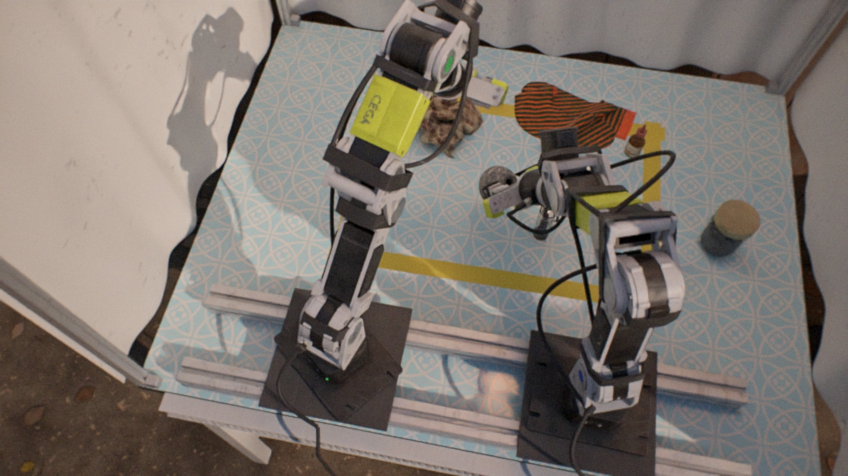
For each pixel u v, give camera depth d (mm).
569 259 1169
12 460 1778
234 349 1088
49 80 779
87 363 1908
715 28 1298
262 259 1168
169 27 1022
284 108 1333
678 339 1097
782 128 1310
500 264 1164
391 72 754
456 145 1289
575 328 1107
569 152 909
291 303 1078
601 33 1363
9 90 720
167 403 1048
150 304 1097
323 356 957
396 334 1052
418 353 1085
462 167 1264
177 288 1141
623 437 966
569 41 1371
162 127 1067
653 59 1364
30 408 1846
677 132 1305
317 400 1001
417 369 1072
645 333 799
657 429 1026
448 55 744
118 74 923
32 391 1869
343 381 1006
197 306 1125
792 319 1115
